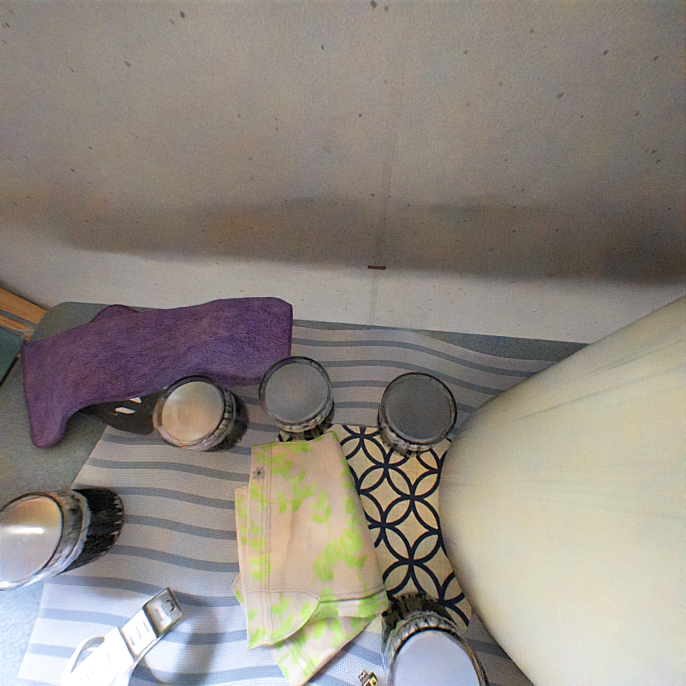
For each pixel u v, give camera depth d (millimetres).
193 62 211
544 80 200
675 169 245
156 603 250
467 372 351
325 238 358
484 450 222
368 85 212
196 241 386
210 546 294
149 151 276
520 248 340
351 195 299
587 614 113
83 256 443
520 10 173
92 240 406
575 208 285
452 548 262
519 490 161
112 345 328
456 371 352
